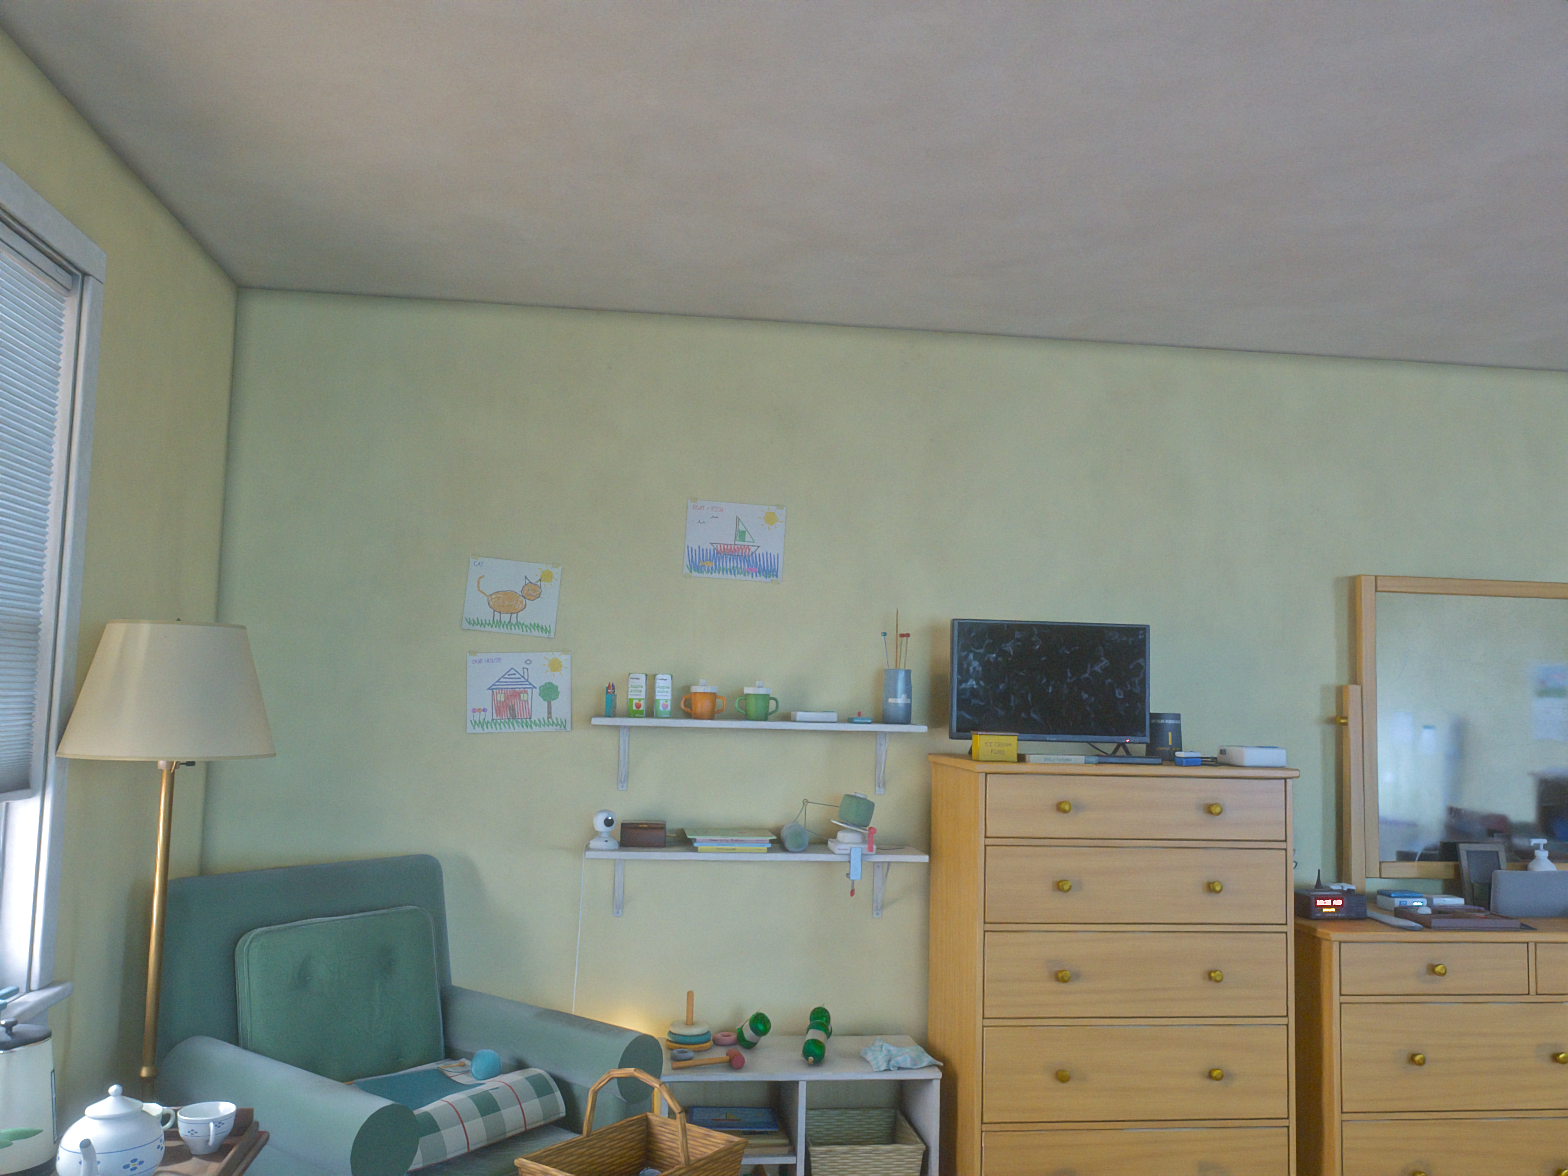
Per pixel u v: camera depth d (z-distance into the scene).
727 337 3.660
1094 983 3.135
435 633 3.487
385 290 3.488
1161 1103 3.131
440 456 3.528
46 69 2.268
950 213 2.827
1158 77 2.190
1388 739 3.736
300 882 2.987
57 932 2.482
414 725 3.460
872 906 3.577
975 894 3.130
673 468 3.608
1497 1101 3.221
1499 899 3.494
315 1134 2.309
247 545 3.443
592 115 2.392
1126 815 3.180
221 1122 2.072
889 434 3.697
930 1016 3.507
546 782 3.492
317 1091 2.383
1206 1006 3.166
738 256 3.142
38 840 2.385
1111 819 3.175
